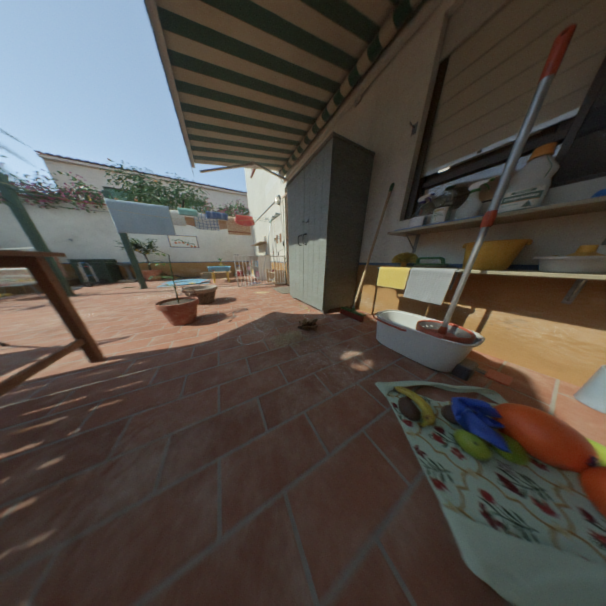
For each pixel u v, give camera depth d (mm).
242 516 313
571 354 626
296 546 280
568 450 336
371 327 1179
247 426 482
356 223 1307
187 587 245
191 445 434
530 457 393
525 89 654
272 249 3702
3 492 348
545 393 592
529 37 624
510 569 249
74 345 697
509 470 369
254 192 4213
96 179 6376
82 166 6118
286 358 815
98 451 422
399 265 1162
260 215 4089
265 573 256
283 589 243
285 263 3133
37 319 1392
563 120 604
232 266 5303
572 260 504
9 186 1801
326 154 1062
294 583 248
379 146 1142
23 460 404
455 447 415
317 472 377
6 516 315
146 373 713
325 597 237
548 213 555
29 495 343
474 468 373
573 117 595
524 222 668
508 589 236
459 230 848
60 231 3383
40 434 464
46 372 724
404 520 307
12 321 1350
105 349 910
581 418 499
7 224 3056
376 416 510
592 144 541
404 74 942
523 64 646
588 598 229
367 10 830
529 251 670
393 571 257
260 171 3503
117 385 645
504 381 572
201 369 737
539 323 678
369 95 1142
